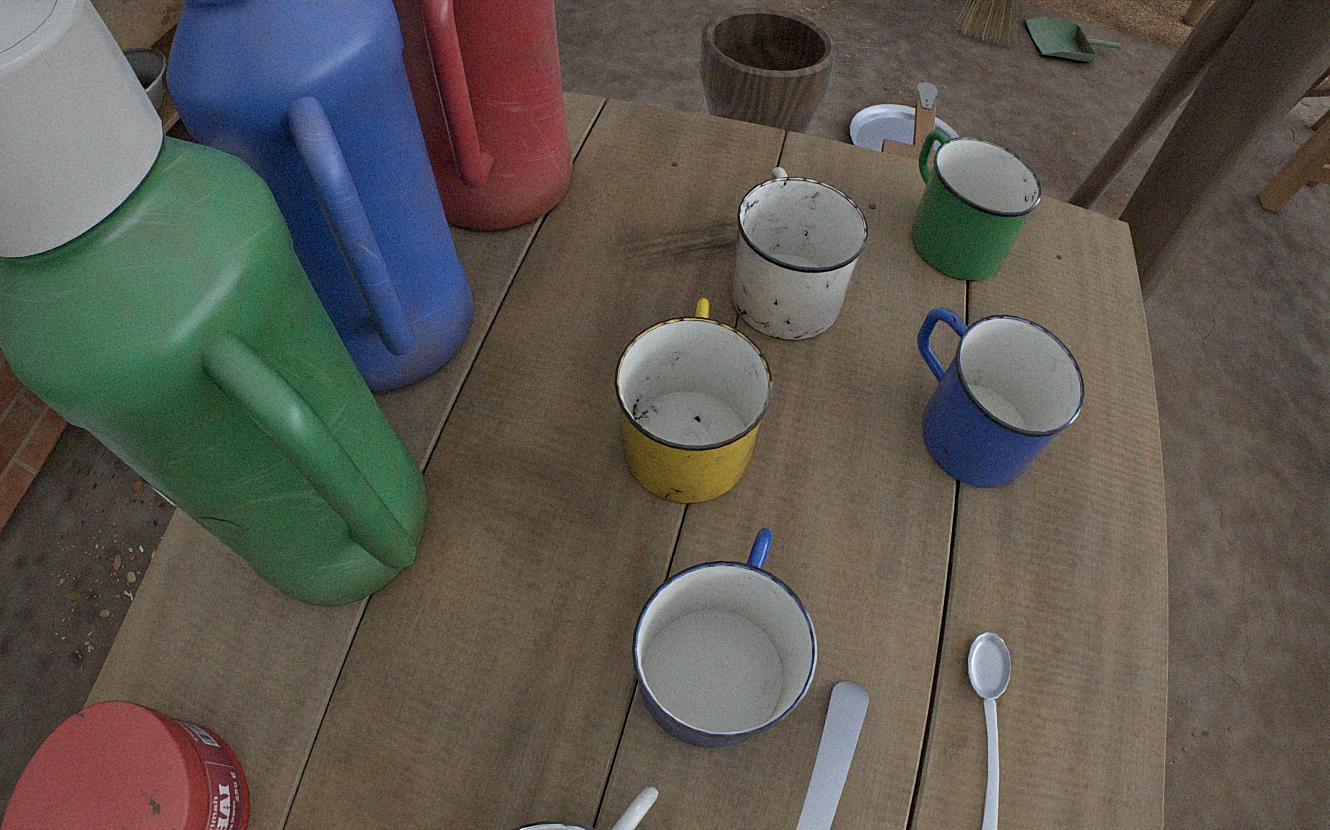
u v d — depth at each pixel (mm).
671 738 389
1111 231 595
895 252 570
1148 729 381
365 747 381
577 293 544
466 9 402
